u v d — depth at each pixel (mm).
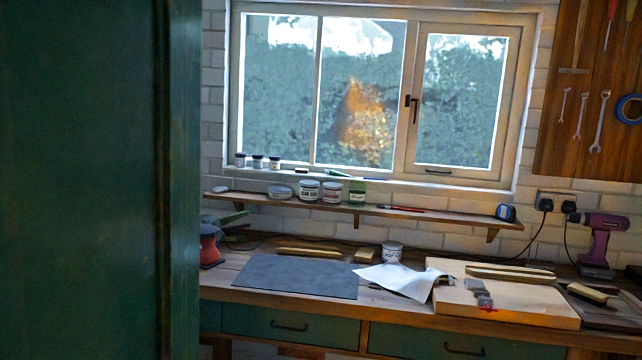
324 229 1961
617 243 1799
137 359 646
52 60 436
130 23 552
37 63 419
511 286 1489
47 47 428
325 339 1459
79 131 483
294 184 1942
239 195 1889
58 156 456
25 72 407
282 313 1463
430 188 1849
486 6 1705
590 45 1657
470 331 1348
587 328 1331
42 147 435
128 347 619
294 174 1920
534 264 1729
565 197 1757
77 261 500
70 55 459
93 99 499
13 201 399
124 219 580
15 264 408
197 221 768
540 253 1850
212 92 1914
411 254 1828
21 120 407
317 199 1862
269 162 1947
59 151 457
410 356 1428
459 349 1400
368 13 1816
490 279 1534
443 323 1355
